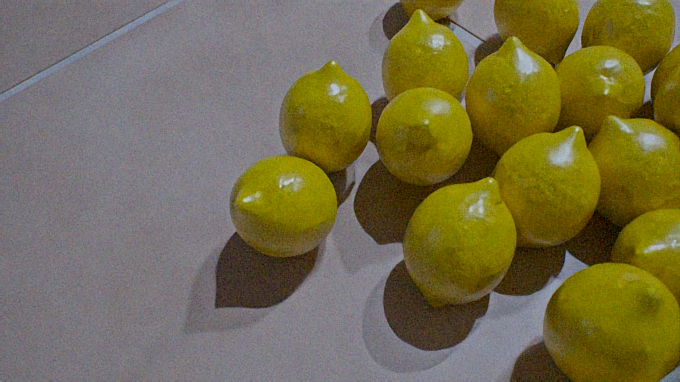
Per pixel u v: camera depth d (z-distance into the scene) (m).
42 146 0.421
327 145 0.340
